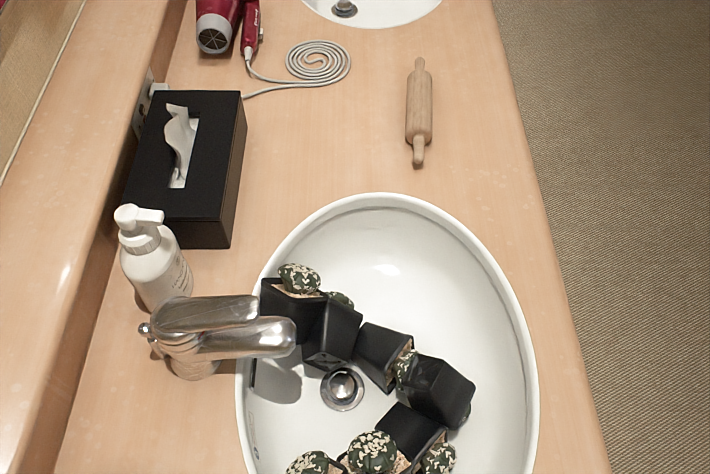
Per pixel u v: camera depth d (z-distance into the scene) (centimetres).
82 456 58.9
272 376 75.0
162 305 56.9
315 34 101.0
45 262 60.3
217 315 55.2
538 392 63.6
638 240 162.3
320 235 81.5
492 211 78.4
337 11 126.3
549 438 60.6
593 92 199.0
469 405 71.4
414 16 125.1
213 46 94.7
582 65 207.6
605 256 158.9
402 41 100.2
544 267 73.2
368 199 80.1
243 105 90.0
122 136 71.8
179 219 68.2
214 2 93.4
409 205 80.2
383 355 72.3
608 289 152.7
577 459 59.4
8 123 68.4
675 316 148.3
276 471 67.3
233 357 60.3
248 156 83.7
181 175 73.7
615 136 186.5
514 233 76.3
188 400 62.4
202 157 73.5
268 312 69.6
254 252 73.9
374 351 73.1
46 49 77.1
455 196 79.8
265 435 69.3
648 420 132.4
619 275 155.4
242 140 82.6
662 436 130.3
